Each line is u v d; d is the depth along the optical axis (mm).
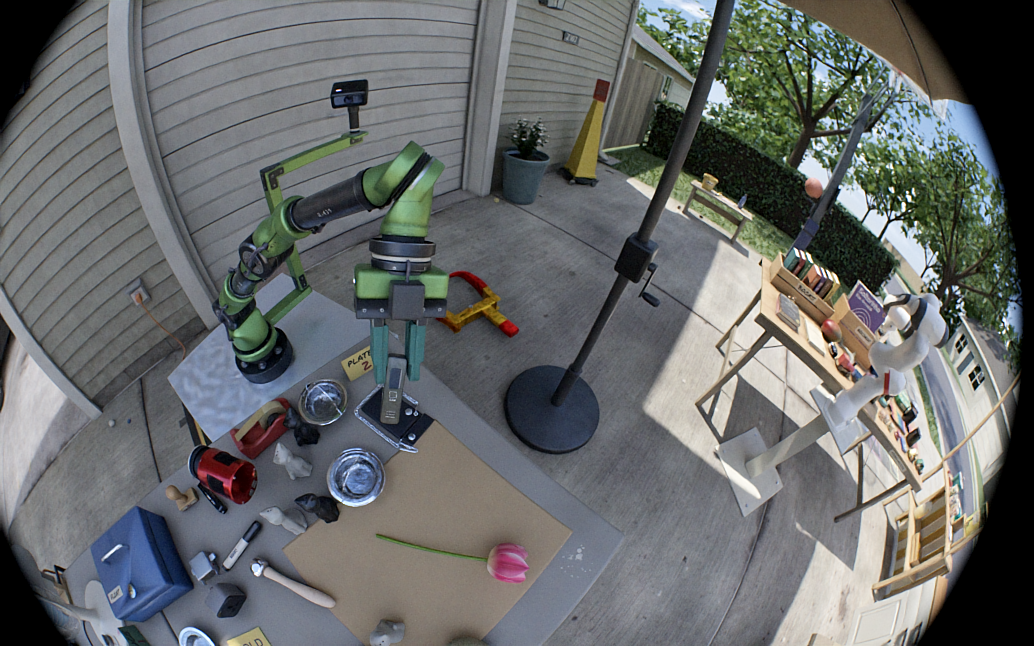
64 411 757
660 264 2556
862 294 947
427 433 621
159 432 1035
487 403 1502
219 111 1042
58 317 547
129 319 1016
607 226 2863
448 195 2878
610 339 1876
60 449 587
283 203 336
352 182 298
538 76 2389
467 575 446
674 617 840
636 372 1727
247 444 492
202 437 1098
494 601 417
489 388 1559
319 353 800
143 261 984
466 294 1984
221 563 348
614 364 1749
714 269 2697
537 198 3055
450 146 2548
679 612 853
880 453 1322
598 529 519
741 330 2129
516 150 2801
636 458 1373
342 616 355
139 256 953
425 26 1568
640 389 1650
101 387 917
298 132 1518
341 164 1909
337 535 456
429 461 583
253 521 429
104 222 681
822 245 3853
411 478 554
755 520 1125
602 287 2207
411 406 655
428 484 551
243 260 404
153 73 569
